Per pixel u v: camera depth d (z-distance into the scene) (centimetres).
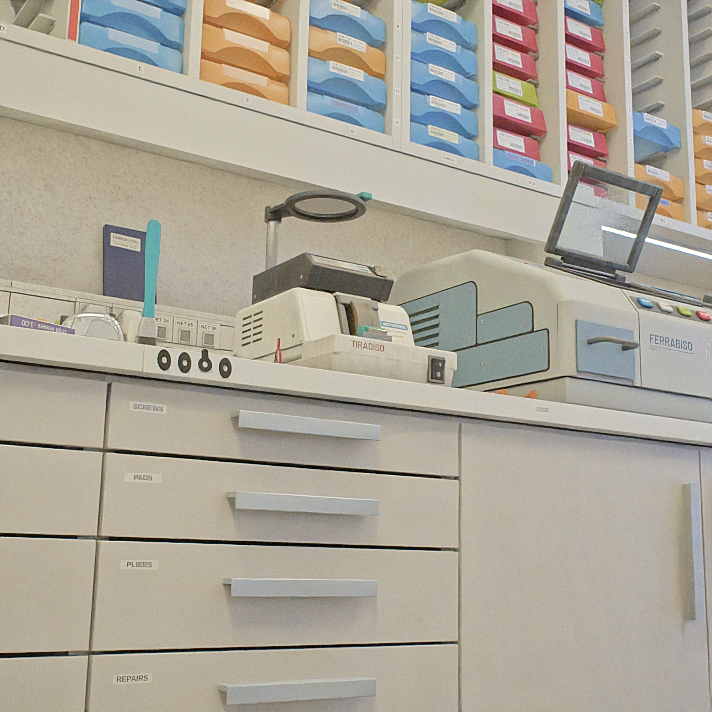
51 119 149.4
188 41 164.0
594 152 220.4
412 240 217.9
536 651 142.9
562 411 150.0
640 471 160.0
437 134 190.8
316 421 126.1
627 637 152.9
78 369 115.2
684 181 229.3
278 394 129.3
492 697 137.5
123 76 156.3
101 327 131.0
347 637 126.7
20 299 163.3
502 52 208.6
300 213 168.7
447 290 187.3
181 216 188.8
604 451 156.4
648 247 235.2
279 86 173.2
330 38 181.0
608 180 191.2
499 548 142.1
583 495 152.5
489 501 142.4
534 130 210.0
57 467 110.3
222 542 161.5
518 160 201.9
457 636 135.8
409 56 188.3
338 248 207.0
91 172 180.4
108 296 174.3
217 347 180.9
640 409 168.3
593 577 151.0
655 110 239.0
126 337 170.0
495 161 198.3
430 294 191.7
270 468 124.4
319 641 124.4
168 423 118.1
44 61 149.7
